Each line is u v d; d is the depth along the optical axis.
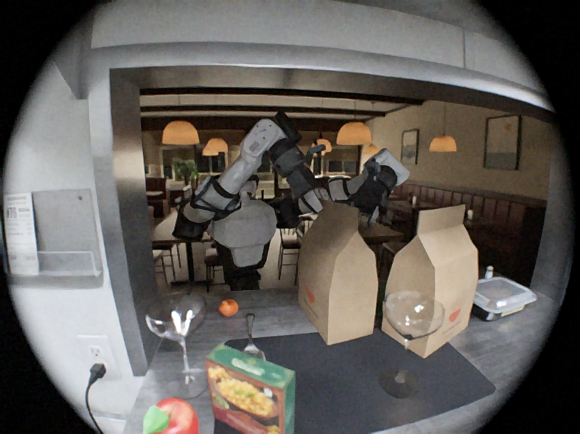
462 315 0.564
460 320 0.561
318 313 0.598
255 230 1.028
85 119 0.375
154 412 0.313
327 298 0.547
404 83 0.467
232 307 0.668
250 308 0.716
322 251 0.590
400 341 0.558
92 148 0.383
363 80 0.464
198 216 0.816
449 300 0.502
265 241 1.060
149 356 0.494
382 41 0.418
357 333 0.580
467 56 0.442
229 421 0.363
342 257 0.533
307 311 0.672
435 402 0.394
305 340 0.579
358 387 0.443
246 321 0.655
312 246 0.642
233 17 0.377
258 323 0.648
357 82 0.478
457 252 0.531
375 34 0.414
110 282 0.434
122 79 0.410
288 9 0.386
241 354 0.362
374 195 0.711
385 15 0.408
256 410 0.329
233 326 0.634
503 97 0.486
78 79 0.351
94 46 0.352
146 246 0.524
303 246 0.699
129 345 0.464
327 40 0.405
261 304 0.737
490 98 0.509
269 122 0.655
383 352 0.532
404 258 0.541
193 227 0.969
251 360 0.350
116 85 0.391
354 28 0.407
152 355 0.511
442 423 0.353
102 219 0.409
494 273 0.907
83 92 0.362
